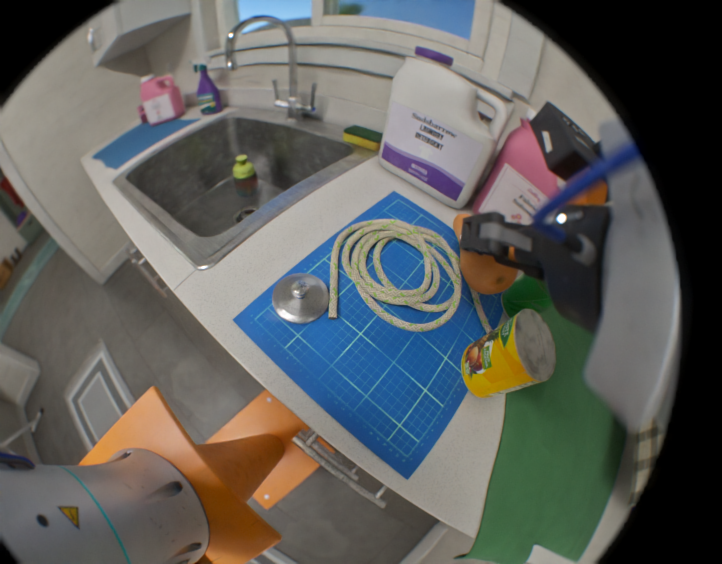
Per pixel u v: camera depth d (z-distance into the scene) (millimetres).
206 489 196
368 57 287
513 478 189
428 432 227
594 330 56
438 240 317
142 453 197
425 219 354
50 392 1044
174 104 581
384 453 221
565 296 74
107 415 1032
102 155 609
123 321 1280
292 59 339
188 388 1130
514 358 164
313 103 450
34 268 1580
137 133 653
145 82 438
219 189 766
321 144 510
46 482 57
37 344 1193
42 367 1115
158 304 1325
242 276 308
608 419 180
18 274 1600
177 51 439
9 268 1574
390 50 237
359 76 357
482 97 179
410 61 192
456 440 224
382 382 251
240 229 340
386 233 313
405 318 281
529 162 200
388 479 211
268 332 274
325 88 439
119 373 1139
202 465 206
